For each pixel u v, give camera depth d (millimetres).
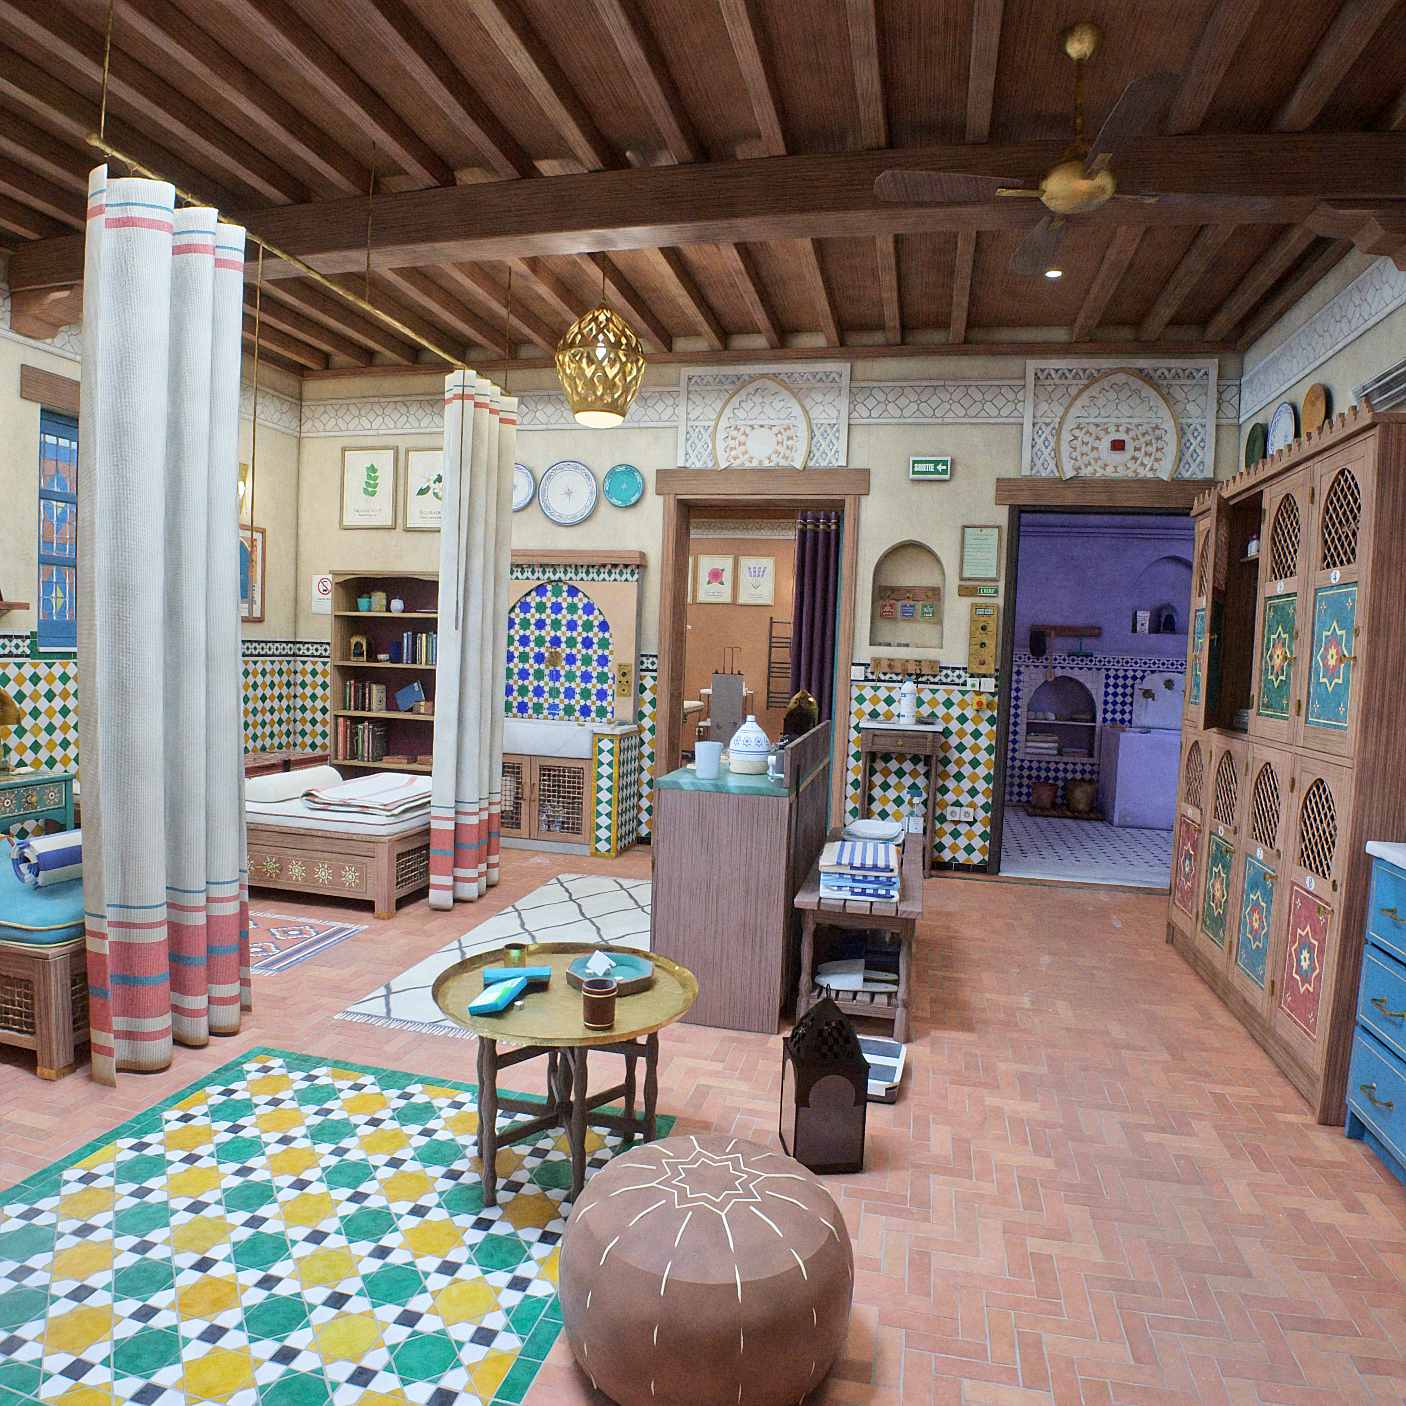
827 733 4000
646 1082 2045
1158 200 2654
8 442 4098
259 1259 1736
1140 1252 1860
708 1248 1394
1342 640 2473
